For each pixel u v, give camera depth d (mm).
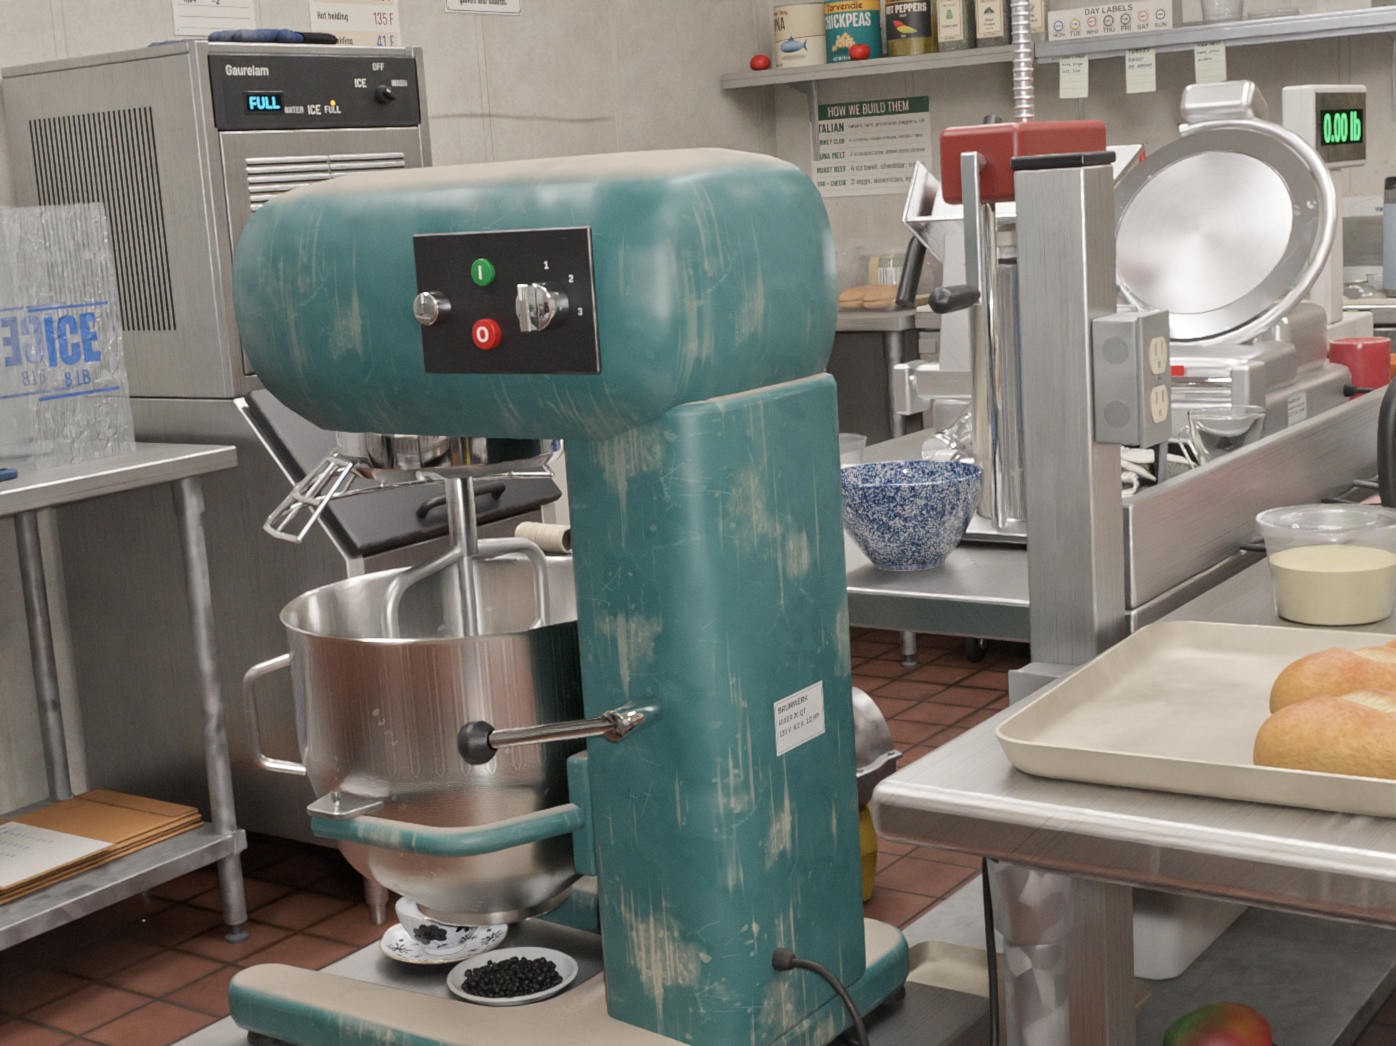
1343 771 1113
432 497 3390
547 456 1607
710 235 1375
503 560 1837
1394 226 4094
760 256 1421
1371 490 2152
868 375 5716
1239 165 2508
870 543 1810
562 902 1700
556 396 1419
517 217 1408
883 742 3360
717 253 1379
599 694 1492
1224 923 2621
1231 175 2509
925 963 2524
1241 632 1432
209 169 3290
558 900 1694
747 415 1422
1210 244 2491
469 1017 1567
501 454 1571
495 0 4696
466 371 1444
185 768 3621
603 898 1531
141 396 3500
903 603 1739
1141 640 1432
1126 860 1111
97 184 3461
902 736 4385
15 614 3675
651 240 1355
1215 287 2466
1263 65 4889
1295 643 1410
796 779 1503
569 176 1401
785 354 1463
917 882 3490
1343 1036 2326
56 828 3379
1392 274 4115
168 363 3440
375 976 1814
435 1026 1555
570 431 1445
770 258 1432
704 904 1458
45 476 3051
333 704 1574
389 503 3370
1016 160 1516
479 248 1415
